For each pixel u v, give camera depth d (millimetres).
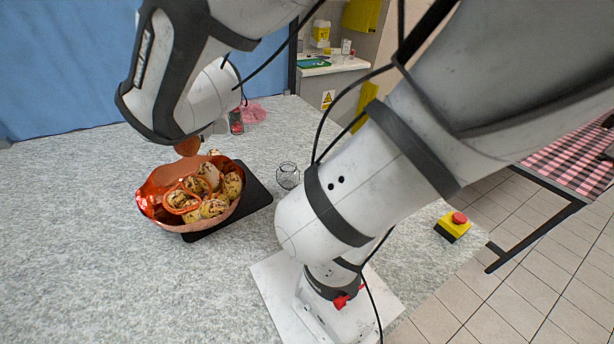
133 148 951
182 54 197
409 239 692
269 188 821
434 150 162
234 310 517
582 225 1877
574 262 1605
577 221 1908
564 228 1841
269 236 670
